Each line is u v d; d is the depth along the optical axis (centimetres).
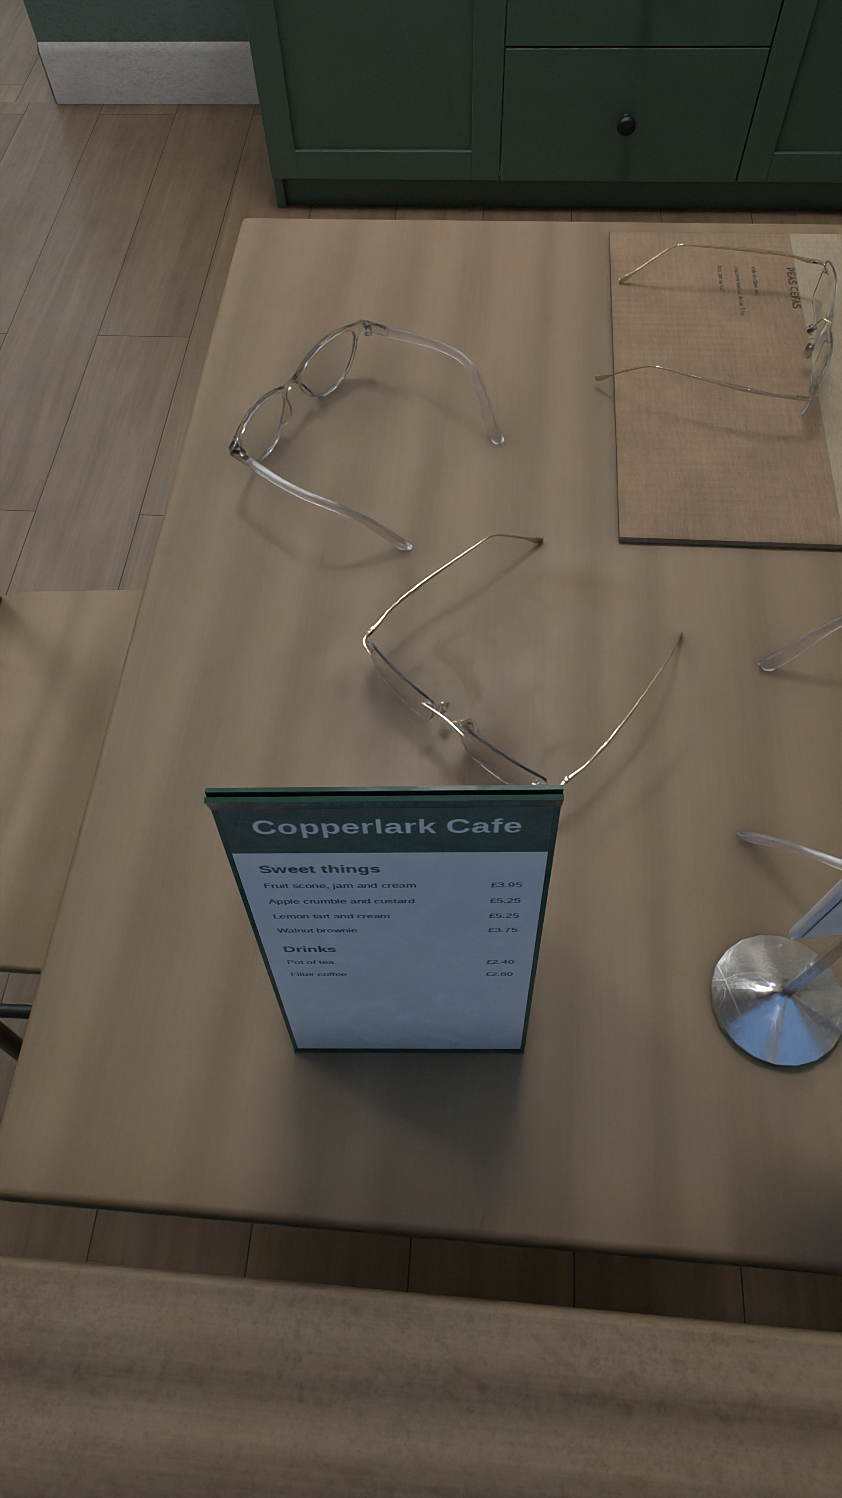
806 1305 100.9
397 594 55.8
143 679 53.7
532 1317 35.2
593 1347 34.7
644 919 45.8
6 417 171.0
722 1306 101.1
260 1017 44.3
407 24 165.8
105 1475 33.4
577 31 164.0
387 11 164.3
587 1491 32.7
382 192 194.8
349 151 185.0
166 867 48.1
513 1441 33.4
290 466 61.1
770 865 46.9
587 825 48.3
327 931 34.3
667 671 52.5
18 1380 34.9
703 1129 41.2
